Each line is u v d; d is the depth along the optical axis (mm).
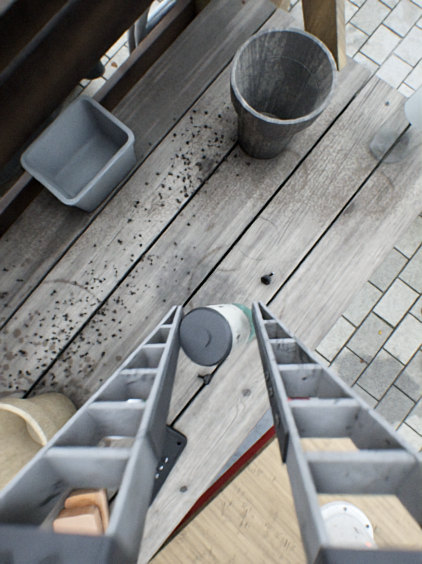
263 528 470
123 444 356
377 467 51
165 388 80
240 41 398
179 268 372
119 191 383
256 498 474
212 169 384
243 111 285
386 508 469
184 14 431
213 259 372
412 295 1264
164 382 79
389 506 469
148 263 374
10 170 1180
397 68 1353
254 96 353
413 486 51
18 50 280
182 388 360
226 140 386
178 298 369
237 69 292
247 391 358
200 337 99
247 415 356
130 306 369
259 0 403
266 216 377
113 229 378
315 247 373
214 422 356
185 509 348
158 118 390
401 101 387
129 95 394
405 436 1214
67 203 320
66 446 65
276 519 471
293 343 88
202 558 467
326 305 365
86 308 370
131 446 355
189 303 369
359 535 413
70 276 374
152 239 376
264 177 380
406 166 379
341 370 1242
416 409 1221
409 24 1372
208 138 386
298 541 467
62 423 309
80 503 340
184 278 371
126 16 353
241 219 376
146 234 377
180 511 348
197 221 377
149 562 468
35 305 372
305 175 380
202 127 388
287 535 468
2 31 258
